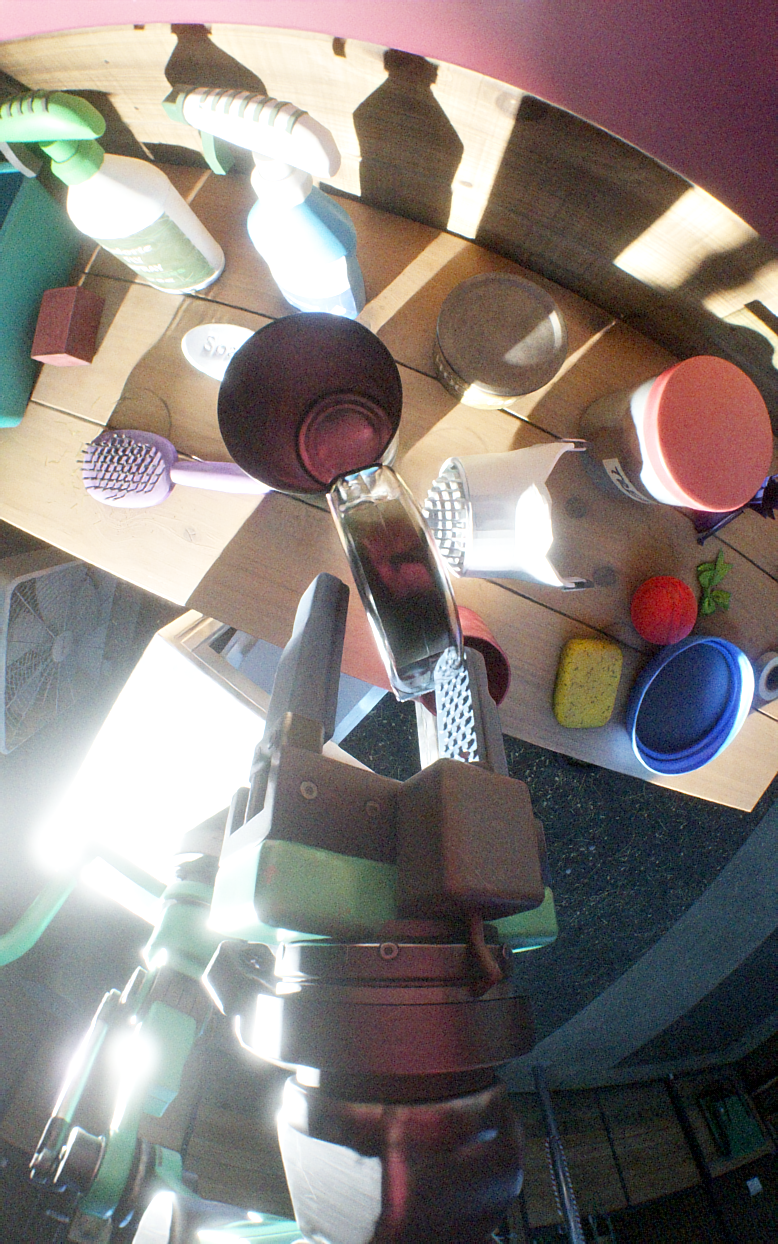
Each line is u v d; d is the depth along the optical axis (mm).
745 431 272
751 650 483
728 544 449
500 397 349
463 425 414
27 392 374
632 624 469
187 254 299
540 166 227
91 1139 122
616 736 505
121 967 1926
